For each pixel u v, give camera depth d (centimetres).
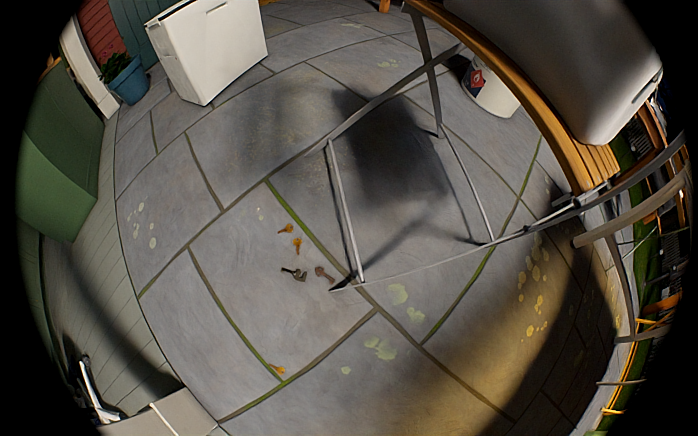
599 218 64.9
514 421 29.5
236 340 39.9
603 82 5.6
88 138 44.2
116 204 48.5
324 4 128.0
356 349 42.2
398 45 96.0
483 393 36.5
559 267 52.6
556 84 10.6
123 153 57.6
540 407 29.6
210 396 31.4
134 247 44.1
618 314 40.4
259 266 47.9
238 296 44.4
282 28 100.5
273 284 46.6
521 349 41.5
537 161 71.7
